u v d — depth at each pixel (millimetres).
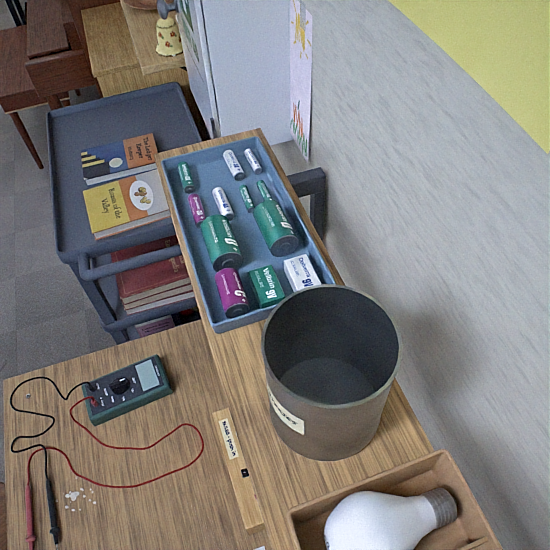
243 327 503
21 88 2385
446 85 364
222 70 664
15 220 2510
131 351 999
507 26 283
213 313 510
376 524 329
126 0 1106
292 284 517
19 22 3209
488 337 408
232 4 602
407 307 551
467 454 509
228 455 806
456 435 522
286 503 398
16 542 784
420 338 541
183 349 999
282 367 451
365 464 415
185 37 757
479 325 416
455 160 381
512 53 285
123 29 1750
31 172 2740
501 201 342
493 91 310
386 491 398
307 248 558
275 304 503
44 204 2575
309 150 730
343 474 411
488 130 333
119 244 1241
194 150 680
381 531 327
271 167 624
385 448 423
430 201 436
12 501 824
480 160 351
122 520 803
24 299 2198
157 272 1490
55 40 2113
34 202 2588
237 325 495
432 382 543
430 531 358
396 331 357
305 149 729
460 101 353
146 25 1063
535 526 417
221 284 504
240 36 637
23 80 2431
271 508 396
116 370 940
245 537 783
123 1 1144
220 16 608
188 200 601
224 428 834
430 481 402
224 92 690
